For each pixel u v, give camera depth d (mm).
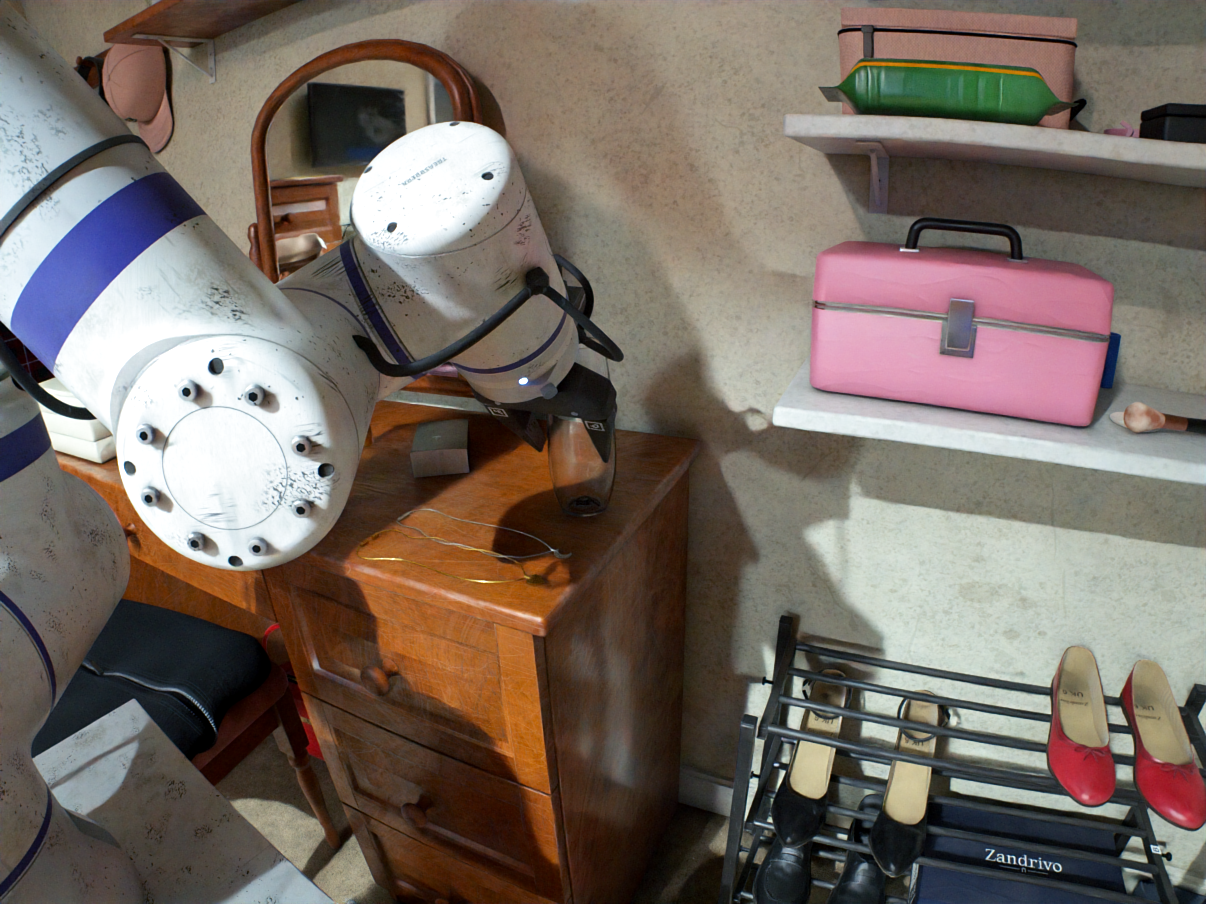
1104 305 494
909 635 927
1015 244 584
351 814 899
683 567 998
